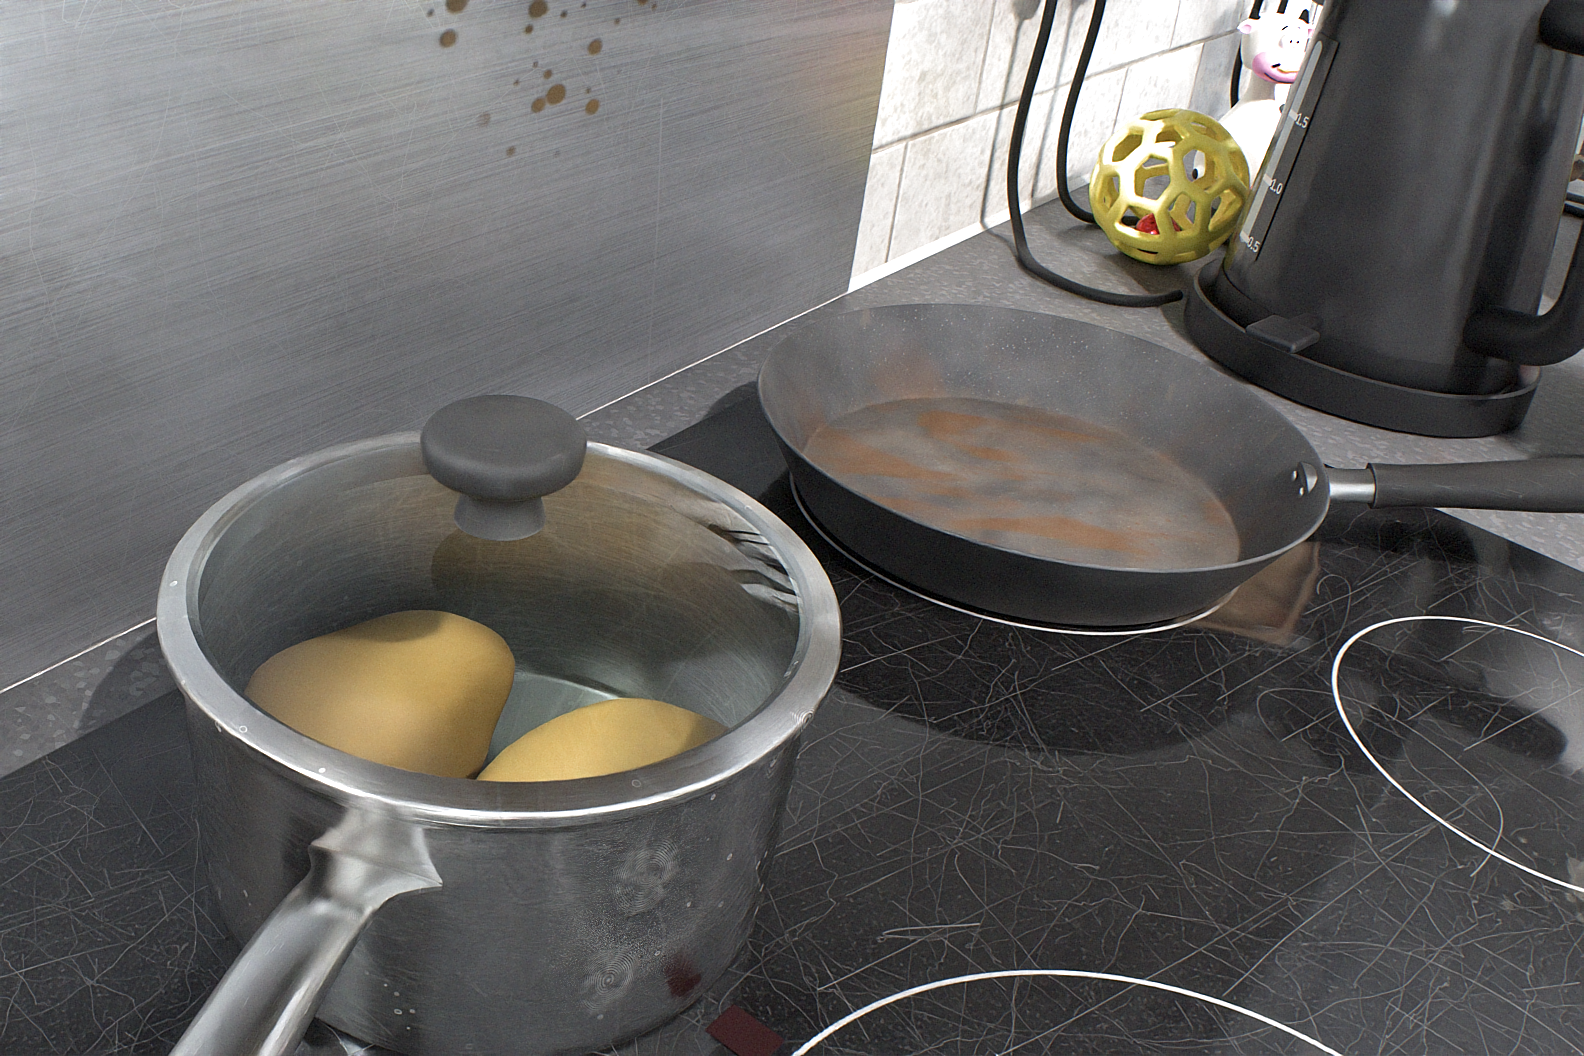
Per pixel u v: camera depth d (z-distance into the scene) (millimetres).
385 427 535
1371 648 458
